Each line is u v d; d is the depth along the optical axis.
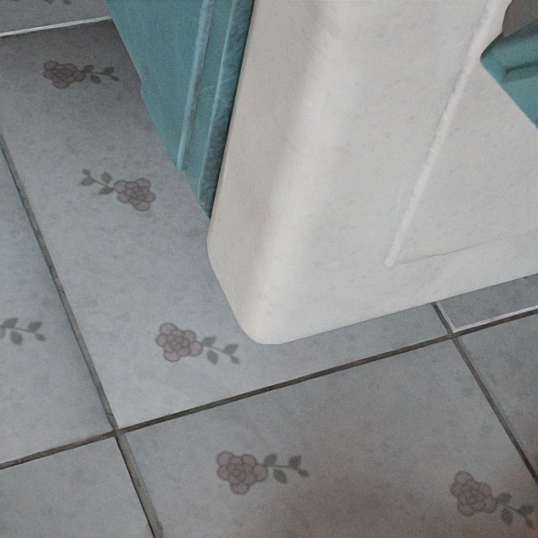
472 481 0.493
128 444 0.477
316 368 0.513
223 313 0.522
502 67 0.074
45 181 0.549
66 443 0.474
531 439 0.509
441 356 0.527
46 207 0.540
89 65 0.597
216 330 0.516
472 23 0.302
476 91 0.322
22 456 0.467
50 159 0.557
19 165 0.552
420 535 0.474
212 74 0.367
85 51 0.603
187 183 0.562
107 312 0.512
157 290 0.523
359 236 0.362
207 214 0.416
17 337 0.497
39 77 0.587
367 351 0.523
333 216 0.347
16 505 0.454
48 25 0.609
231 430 0.488
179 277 0.529
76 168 0.557
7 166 0.550
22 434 0.472
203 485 0.471
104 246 0.533
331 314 0.394
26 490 0.458
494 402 0.519
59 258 0.525
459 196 0.362
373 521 0.474
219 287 0.530
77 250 0.529
